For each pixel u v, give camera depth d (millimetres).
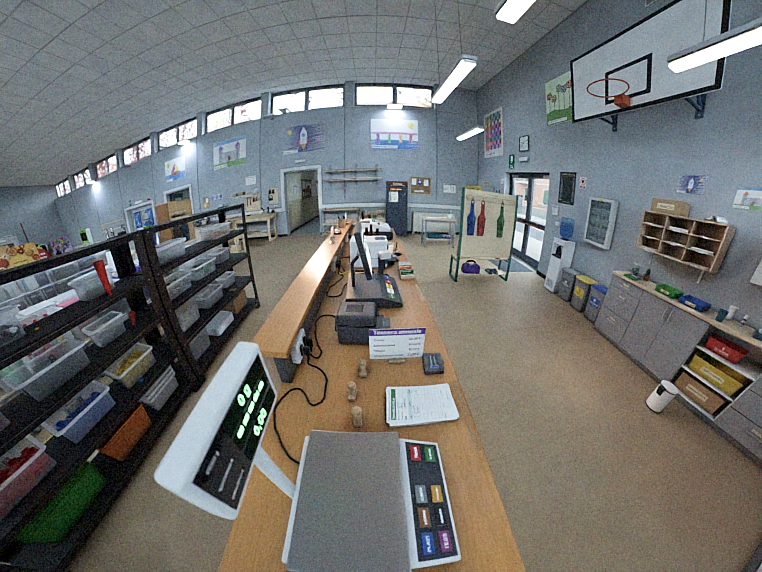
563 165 3002
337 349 911
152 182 6209
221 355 2008
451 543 234
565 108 2505
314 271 1297
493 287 3647
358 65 4558
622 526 434
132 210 6724
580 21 1473
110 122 3427
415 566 189
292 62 3985
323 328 1048
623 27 1009
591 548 414
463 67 1456
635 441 813
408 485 343
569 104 2384
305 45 3334
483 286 3690
